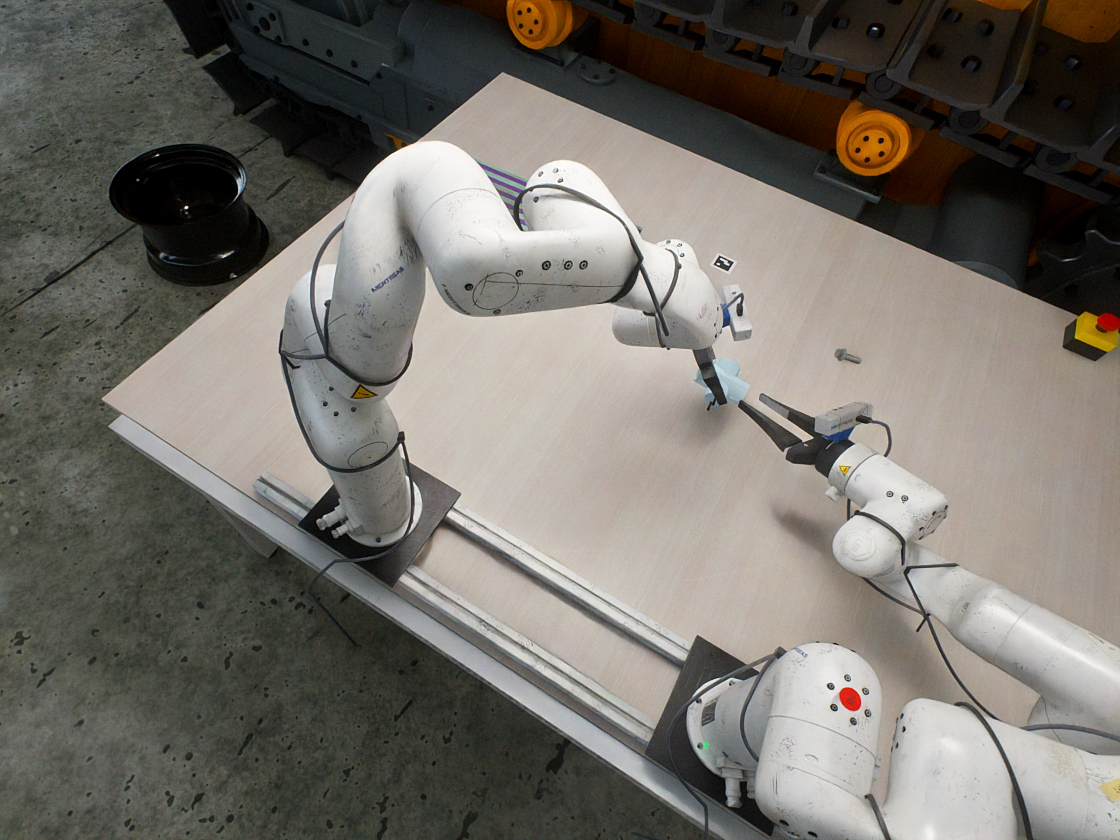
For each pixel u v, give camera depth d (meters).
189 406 1.060
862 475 0.821
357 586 0.928
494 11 2.322
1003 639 0.668
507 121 1.559
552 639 0.908
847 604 0.973
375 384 0.618
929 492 0.772
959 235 1.610
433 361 1.152
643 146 1.551
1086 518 1.092
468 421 1.090
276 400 1.080
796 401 1.173
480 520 0.963
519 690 0.871
